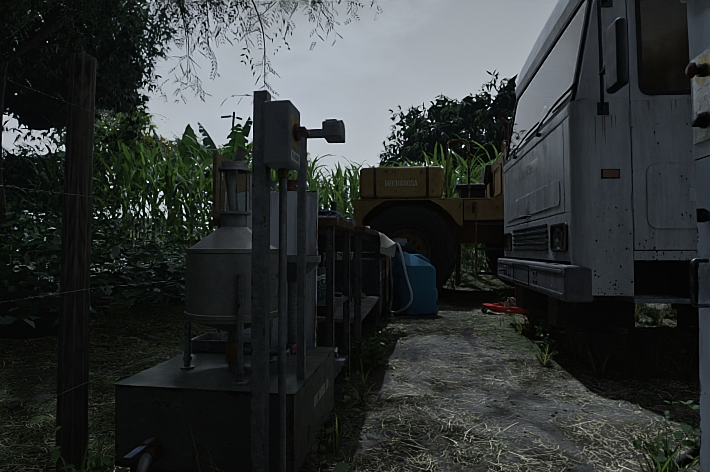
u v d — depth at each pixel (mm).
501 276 4401
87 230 1490
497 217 6145
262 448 1206
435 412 1985
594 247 2480
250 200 1593
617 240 2465
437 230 6287
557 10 3312
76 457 1425
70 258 1452
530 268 3269
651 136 2461
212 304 1411
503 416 1943
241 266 1426
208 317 1407
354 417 1939
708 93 1190
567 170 2624
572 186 2557
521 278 3559
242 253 1428
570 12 2961
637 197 2459
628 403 2088
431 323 4411
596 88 2510
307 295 2002
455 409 2034
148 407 1366
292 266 1743
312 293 2000
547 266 2835
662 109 2458
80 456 1434
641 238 2449
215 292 1411
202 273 1425
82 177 1478
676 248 2422
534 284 3156
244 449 1321
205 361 1674
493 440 1697
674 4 2899
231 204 1558
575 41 3458
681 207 2421
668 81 4255
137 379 1434
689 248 2413
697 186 1251
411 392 2280
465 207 6208
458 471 1459
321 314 2940
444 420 1902
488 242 7081
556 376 2552
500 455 1572
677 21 3118
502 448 1628
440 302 6152
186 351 1567
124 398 1378
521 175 3807
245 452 1320
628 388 2315
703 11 1207
